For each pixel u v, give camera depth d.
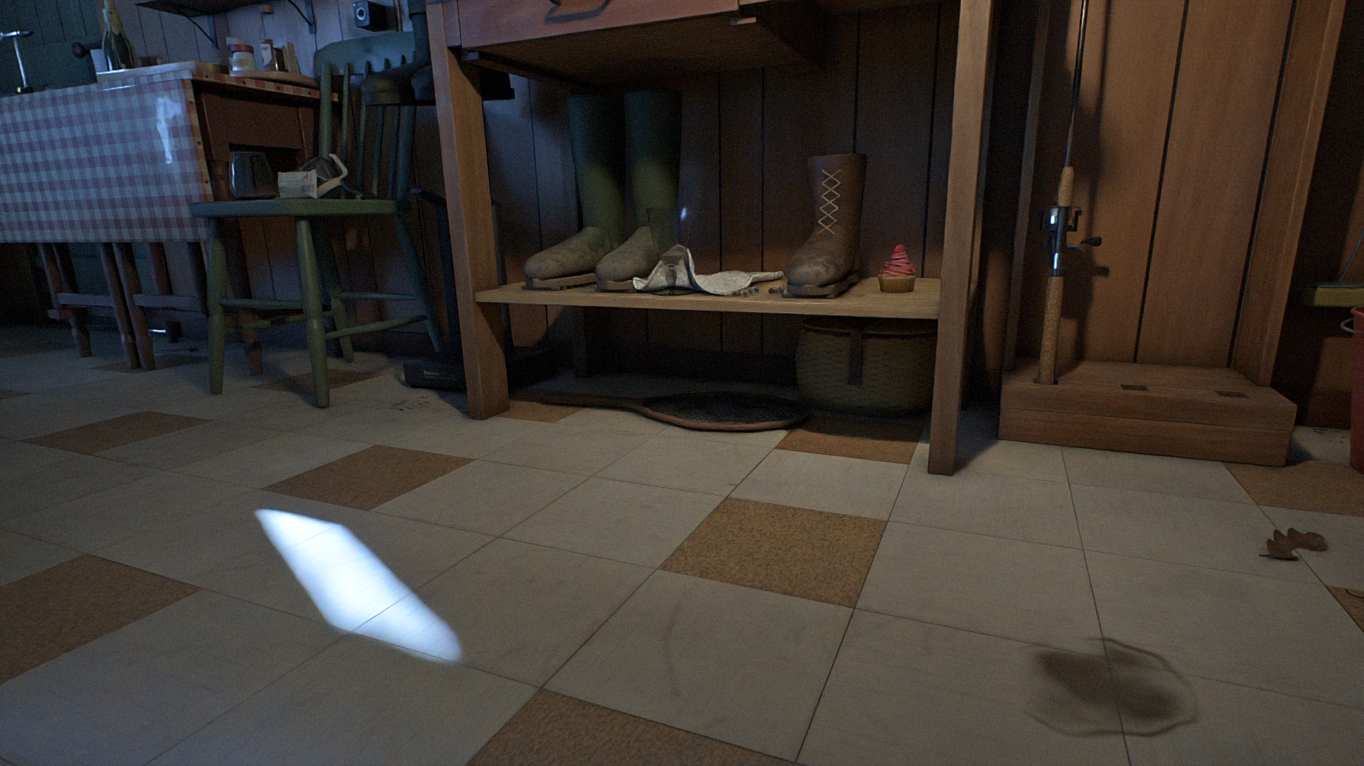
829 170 1.255
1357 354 1.034
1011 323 1.297
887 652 0.651
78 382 1.844
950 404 1.047
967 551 0.839
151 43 2.249
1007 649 0.651
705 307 1.178
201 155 1.629
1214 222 1.262
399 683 0.623
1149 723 0.555
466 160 1.315
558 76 1.467
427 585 0.788
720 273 1.460
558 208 1.799
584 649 0.666
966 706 0.578
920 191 1.446
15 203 1.961
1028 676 0.613
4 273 2.939
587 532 0.912
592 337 1.778
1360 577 0.761
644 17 1.089
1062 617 0.700
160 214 1.721
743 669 0.632
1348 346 1.229
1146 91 1.256
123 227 1.793
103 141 1.740
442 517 0.967
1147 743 0.534
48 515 1.000
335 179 1.660
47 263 2.037
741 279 1.363
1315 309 1.235
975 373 1.482
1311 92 1.059
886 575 0.788
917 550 0.844
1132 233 1.316
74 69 2.434
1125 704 0.575
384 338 2.146
